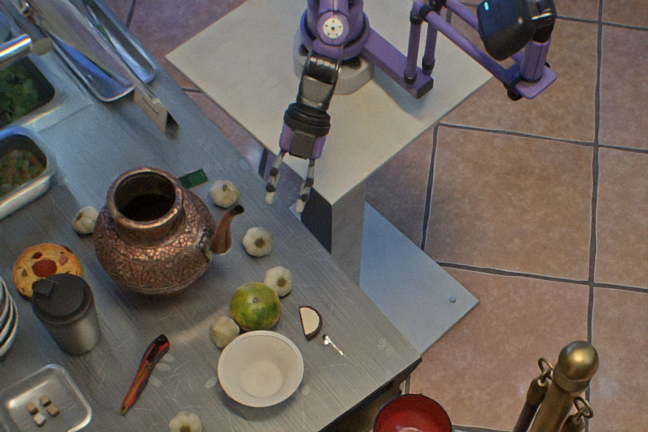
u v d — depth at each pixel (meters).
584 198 2.975
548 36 1.494
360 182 1.865
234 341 1.689
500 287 2.828
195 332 1.743
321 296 1.793
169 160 1.878
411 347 1.769
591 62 3.185
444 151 2.997
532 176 2.989
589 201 2.972
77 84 1.928
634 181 3.016
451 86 1.968
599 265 2.887
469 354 2.736
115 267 1.656
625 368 2.762
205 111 2.977
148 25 3.085
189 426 1.637
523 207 2.943
